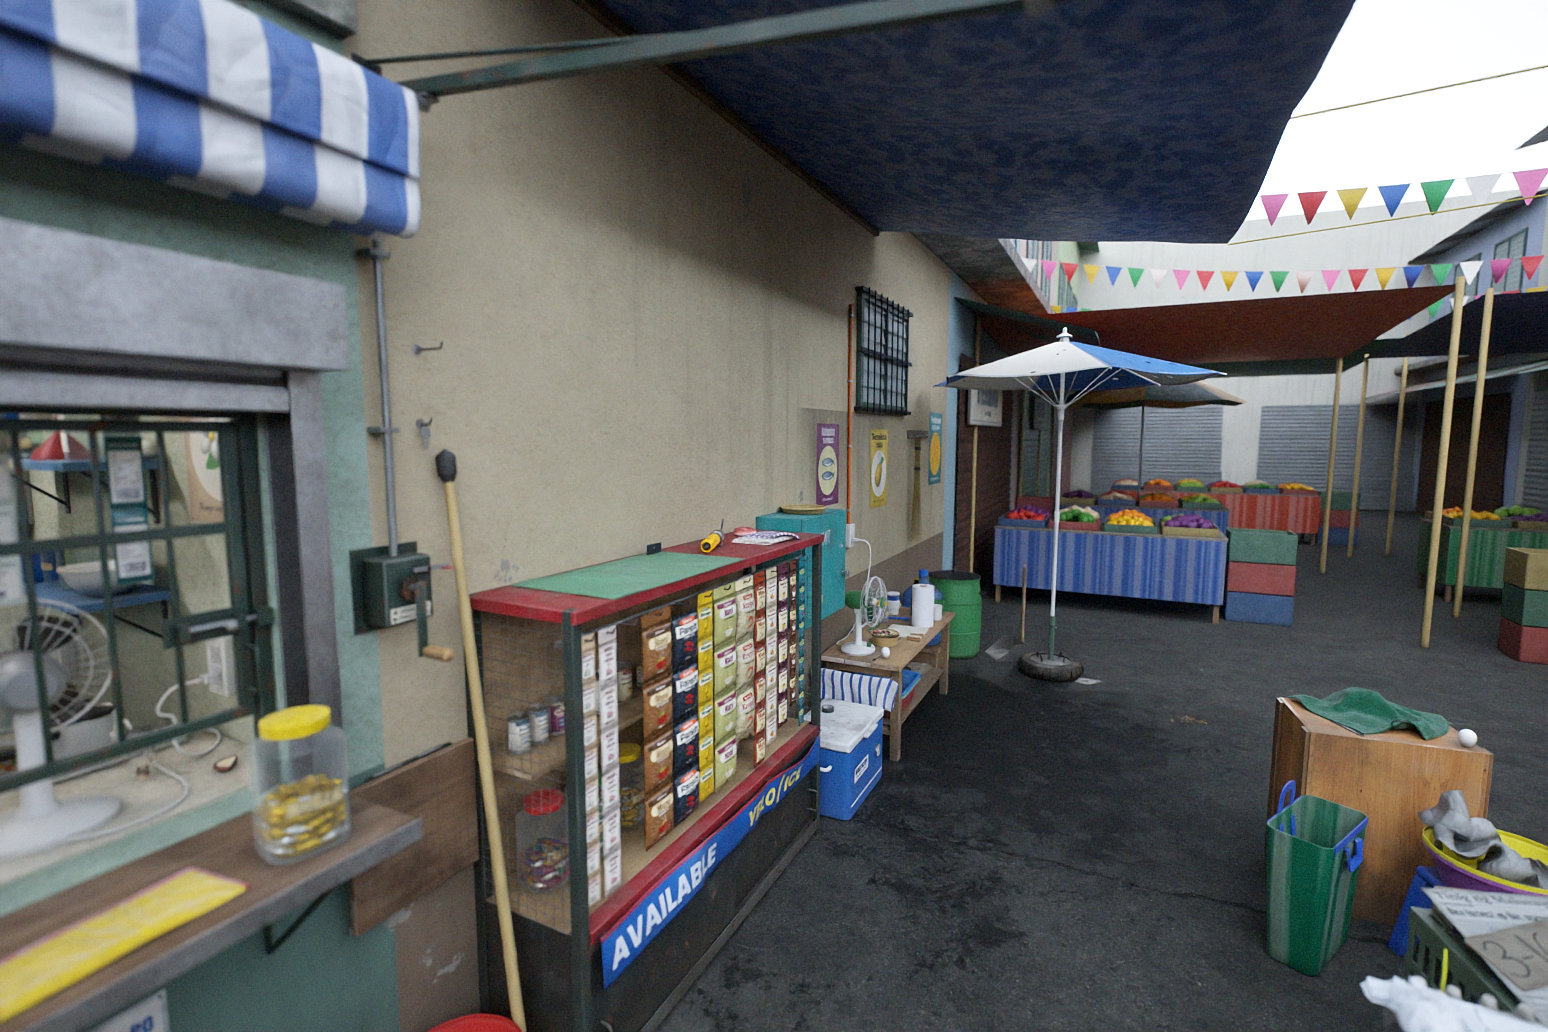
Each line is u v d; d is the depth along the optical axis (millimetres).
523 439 1820
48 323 891
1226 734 3823
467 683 1688
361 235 1348
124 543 1112
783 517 2942
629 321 2175
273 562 1300
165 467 1159
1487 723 3974
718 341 2643
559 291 1907
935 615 4229
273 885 1069
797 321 3245
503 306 1742
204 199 1178
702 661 2072
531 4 1775
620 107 2091
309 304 1170
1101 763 3482
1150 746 3674
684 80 2320
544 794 1823
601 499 2099
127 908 1010
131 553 1230
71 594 1589
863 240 3960
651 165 2235
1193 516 6205
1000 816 2995
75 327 914
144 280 975
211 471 1534
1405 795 2280
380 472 1477
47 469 1484
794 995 2034
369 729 1483
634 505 2241
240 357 1084
